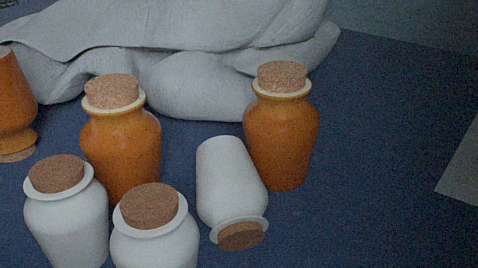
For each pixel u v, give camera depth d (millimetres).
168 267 354
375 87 775
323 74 825
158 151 501
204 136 652
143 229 348
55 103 694
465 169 573
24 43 698
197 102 630
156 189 375
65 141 649
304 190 544
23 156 612
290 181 529
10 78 553
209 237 444
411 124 669
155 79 624
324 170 577
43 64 727
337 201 526
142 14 690
